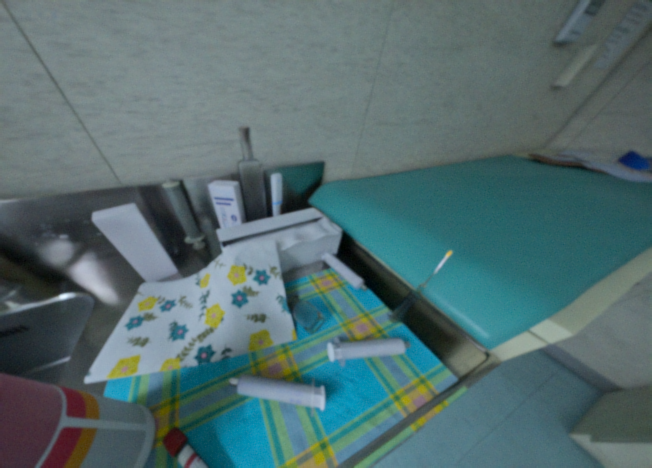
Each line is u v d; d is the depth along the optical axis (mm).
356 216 352
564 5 434
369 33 325
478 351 233
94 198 315
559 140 808
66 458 102
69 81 237
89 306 337
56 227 320
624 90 661
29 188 286
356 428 178
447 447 751
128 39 234
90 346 244
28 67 220
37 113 244
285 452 167
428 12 339
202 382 210
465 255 235
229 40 268
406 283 325
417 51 375
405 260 266
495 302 194
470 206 351
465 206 351
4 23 198
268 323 260
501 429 790
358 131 438
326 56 323
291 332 251
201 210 401
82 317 347
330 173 485
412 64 387
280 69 310
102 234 356
